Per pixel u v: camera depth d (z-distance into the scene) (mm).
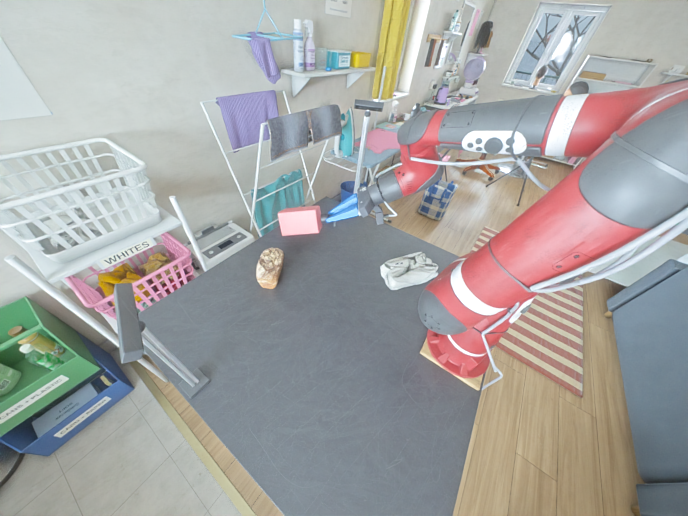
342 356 780
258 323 839
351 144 1587
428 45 2876
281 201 1626
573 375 1549
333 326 855
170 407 1255
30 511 968
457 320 462
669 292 1460
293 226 763
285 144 1088
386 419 664
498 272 358
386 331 858
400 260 1038
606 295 2103
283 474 567
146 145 1113
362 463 593
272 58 1126
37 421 1120
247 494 1052
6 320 983
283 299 920
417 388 728
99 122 956
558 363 1602
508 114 404
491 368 1548
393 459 603
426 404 699
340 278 1019
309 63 1485
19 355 1070
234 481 1078
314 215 743
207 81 1192
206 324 821
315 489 553
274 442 608
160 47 998
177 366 590
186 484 1059
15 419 912
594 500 1131
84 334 1276
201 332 799
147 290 1116
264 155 1681
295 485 555
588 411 1410
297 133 1113
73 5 784
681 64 3345
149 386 1316
